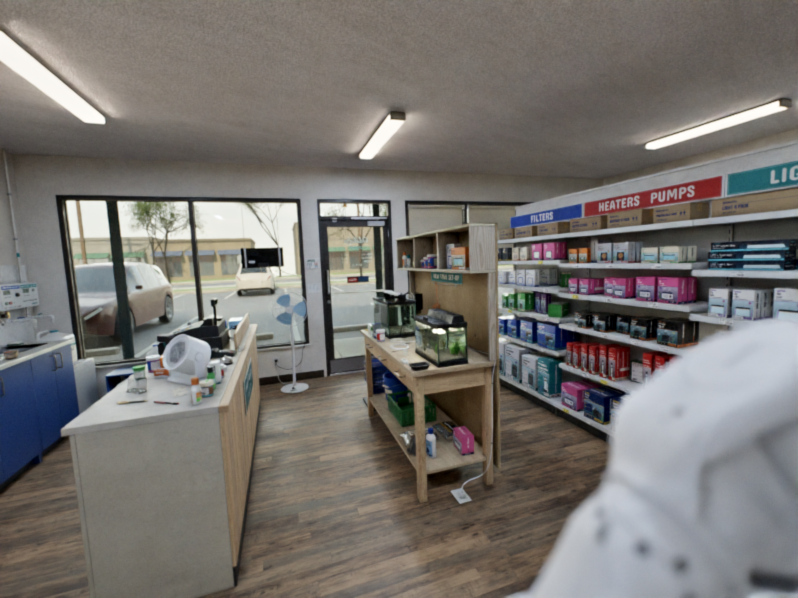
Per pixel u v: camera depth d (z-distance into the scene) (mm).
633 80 2637
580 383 3367
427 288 3423
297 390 4394
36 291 3806
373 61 2254
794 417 231
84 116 2743
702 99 3023
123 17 1776
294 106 2859
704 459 236
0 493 2588
